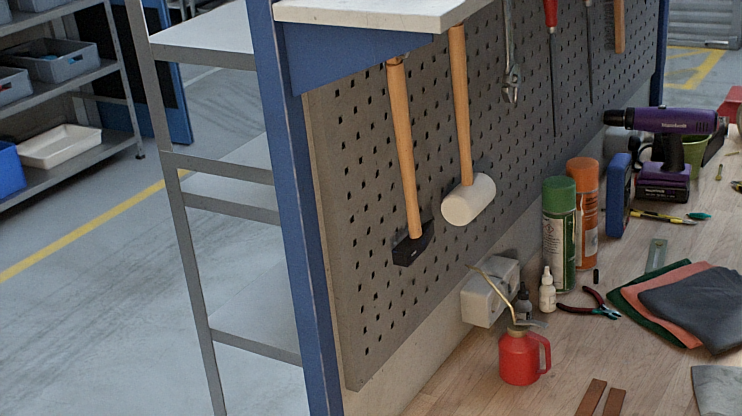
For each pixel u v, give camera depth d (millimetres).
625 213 2054
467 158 1473
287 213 1199
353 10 1009
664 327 1720
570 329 1769
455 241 1667
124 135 4995
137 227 4303
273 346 1739
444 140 1511
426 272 1535
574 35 1947
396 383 1558
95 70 4702
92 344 3466
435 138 1482
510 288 1810
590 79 1904
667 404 1557
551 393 1606
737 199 2172
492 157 1690
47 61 4496
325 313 1278
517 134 1773
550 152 1944
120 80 5194
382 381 1513
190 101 5821
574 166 1859
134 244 4153
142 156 5036
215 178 1721
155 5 4813
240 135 5225
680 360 1658
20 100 4372
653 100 2609
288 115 1129
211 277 3825
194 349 3371
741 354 1659
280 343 1746
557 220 1807
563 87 1945
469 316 1734
